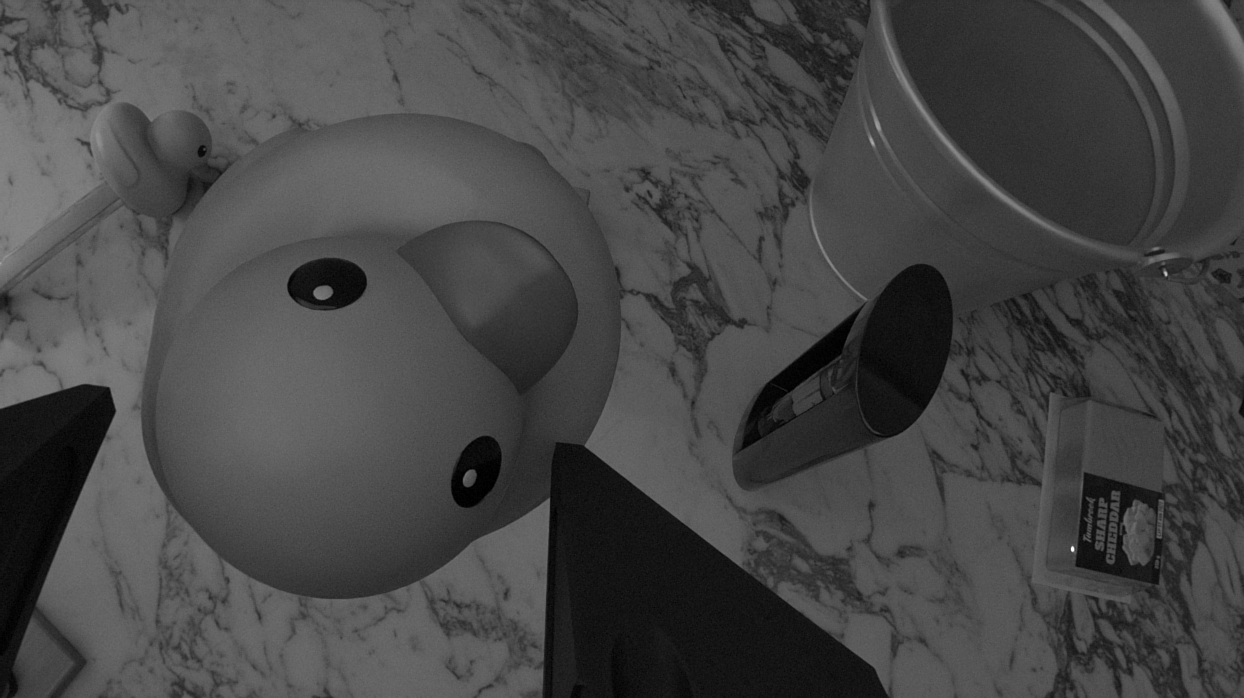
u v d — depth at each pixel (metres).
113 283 0.539
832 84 0.671
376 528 0.085
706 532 0.544
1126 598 0.568
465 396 0.091
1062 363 0.621
